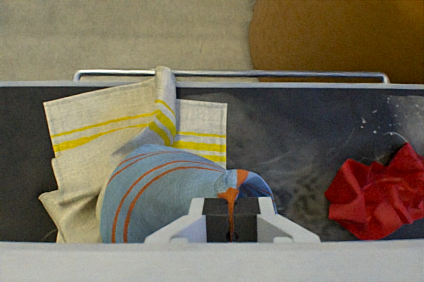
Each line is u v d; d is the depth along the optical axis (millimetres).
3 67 1489
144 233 281
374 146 530
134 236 312
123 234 340
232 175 147
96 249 92
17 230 460
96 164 451
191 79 1563
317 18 987
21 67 1497
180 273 81
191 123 506
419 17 712
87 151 457
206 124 508
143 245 94
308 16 1024
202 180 194
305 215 502
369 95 543
